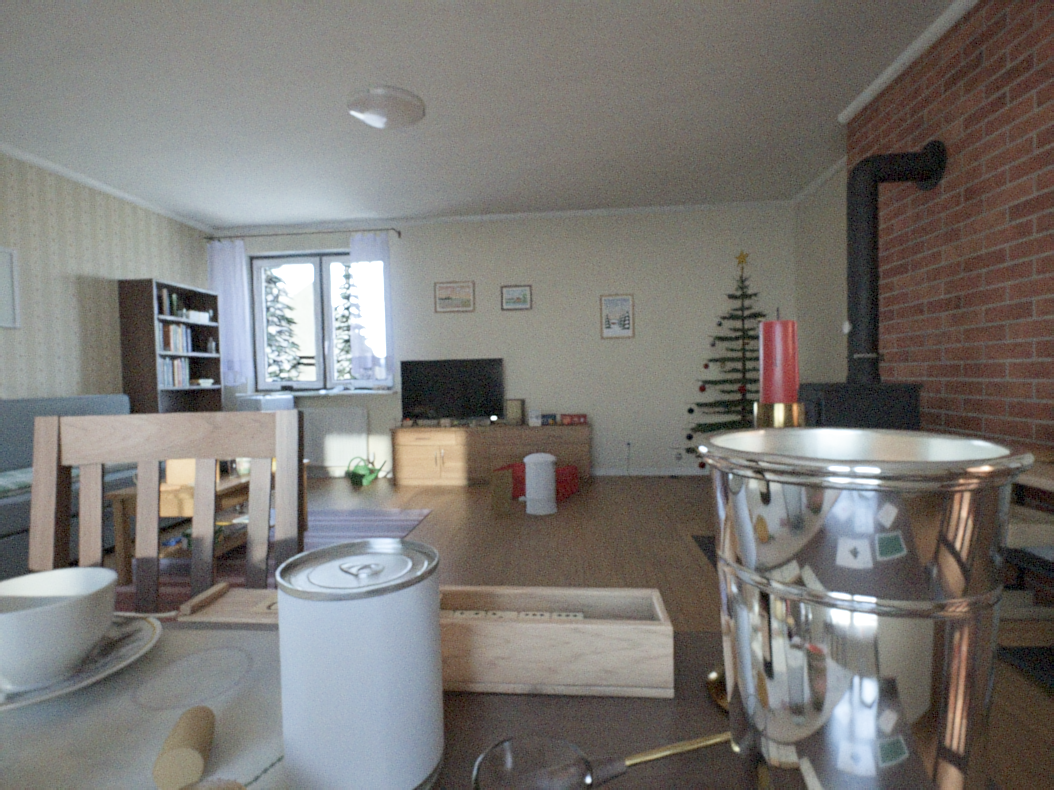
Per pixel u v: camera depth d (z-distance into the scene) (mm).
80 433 880
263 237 5445
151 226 4678
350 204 4798
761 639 160
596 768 253
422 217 5238
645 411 5177
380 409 5397
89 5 2210
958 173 2387
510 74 2790
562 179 4309
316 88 2880
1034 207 1998
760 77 2876
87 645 375
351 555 308
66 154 3624
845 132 3573
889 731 142
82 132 3315
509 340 5267
